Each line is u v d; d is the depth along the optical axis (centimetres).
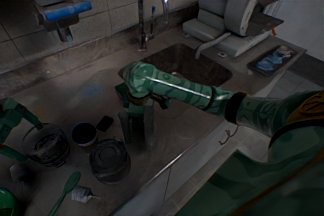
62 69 81.2
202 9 101.6
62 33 51.1
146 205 85.5
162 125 64.0
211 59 89.8
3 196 45.6
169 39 102.3
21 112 46.7
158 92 46.4
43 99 72.1
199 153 92.3
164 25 71.3
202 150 92.6
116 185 50.8
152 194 78.9
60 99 72.1
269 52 91.3
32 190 49.9
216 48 95.8
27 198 48.6
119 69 84.6
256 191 13.4
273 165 15.9
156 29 103.1
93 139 50.3
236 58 90.4
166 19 69.5
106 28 84.5
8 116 41.0
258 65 83.7
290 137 16.3
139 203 73.1
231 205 13.3
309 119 15.8
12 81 70.9
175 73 113.7
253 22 83.6
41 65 74.3
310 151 13.8
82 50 81.9
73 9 38.7
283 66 86.2
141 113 51.1
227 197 14.6
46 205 47.5
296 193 7.6
